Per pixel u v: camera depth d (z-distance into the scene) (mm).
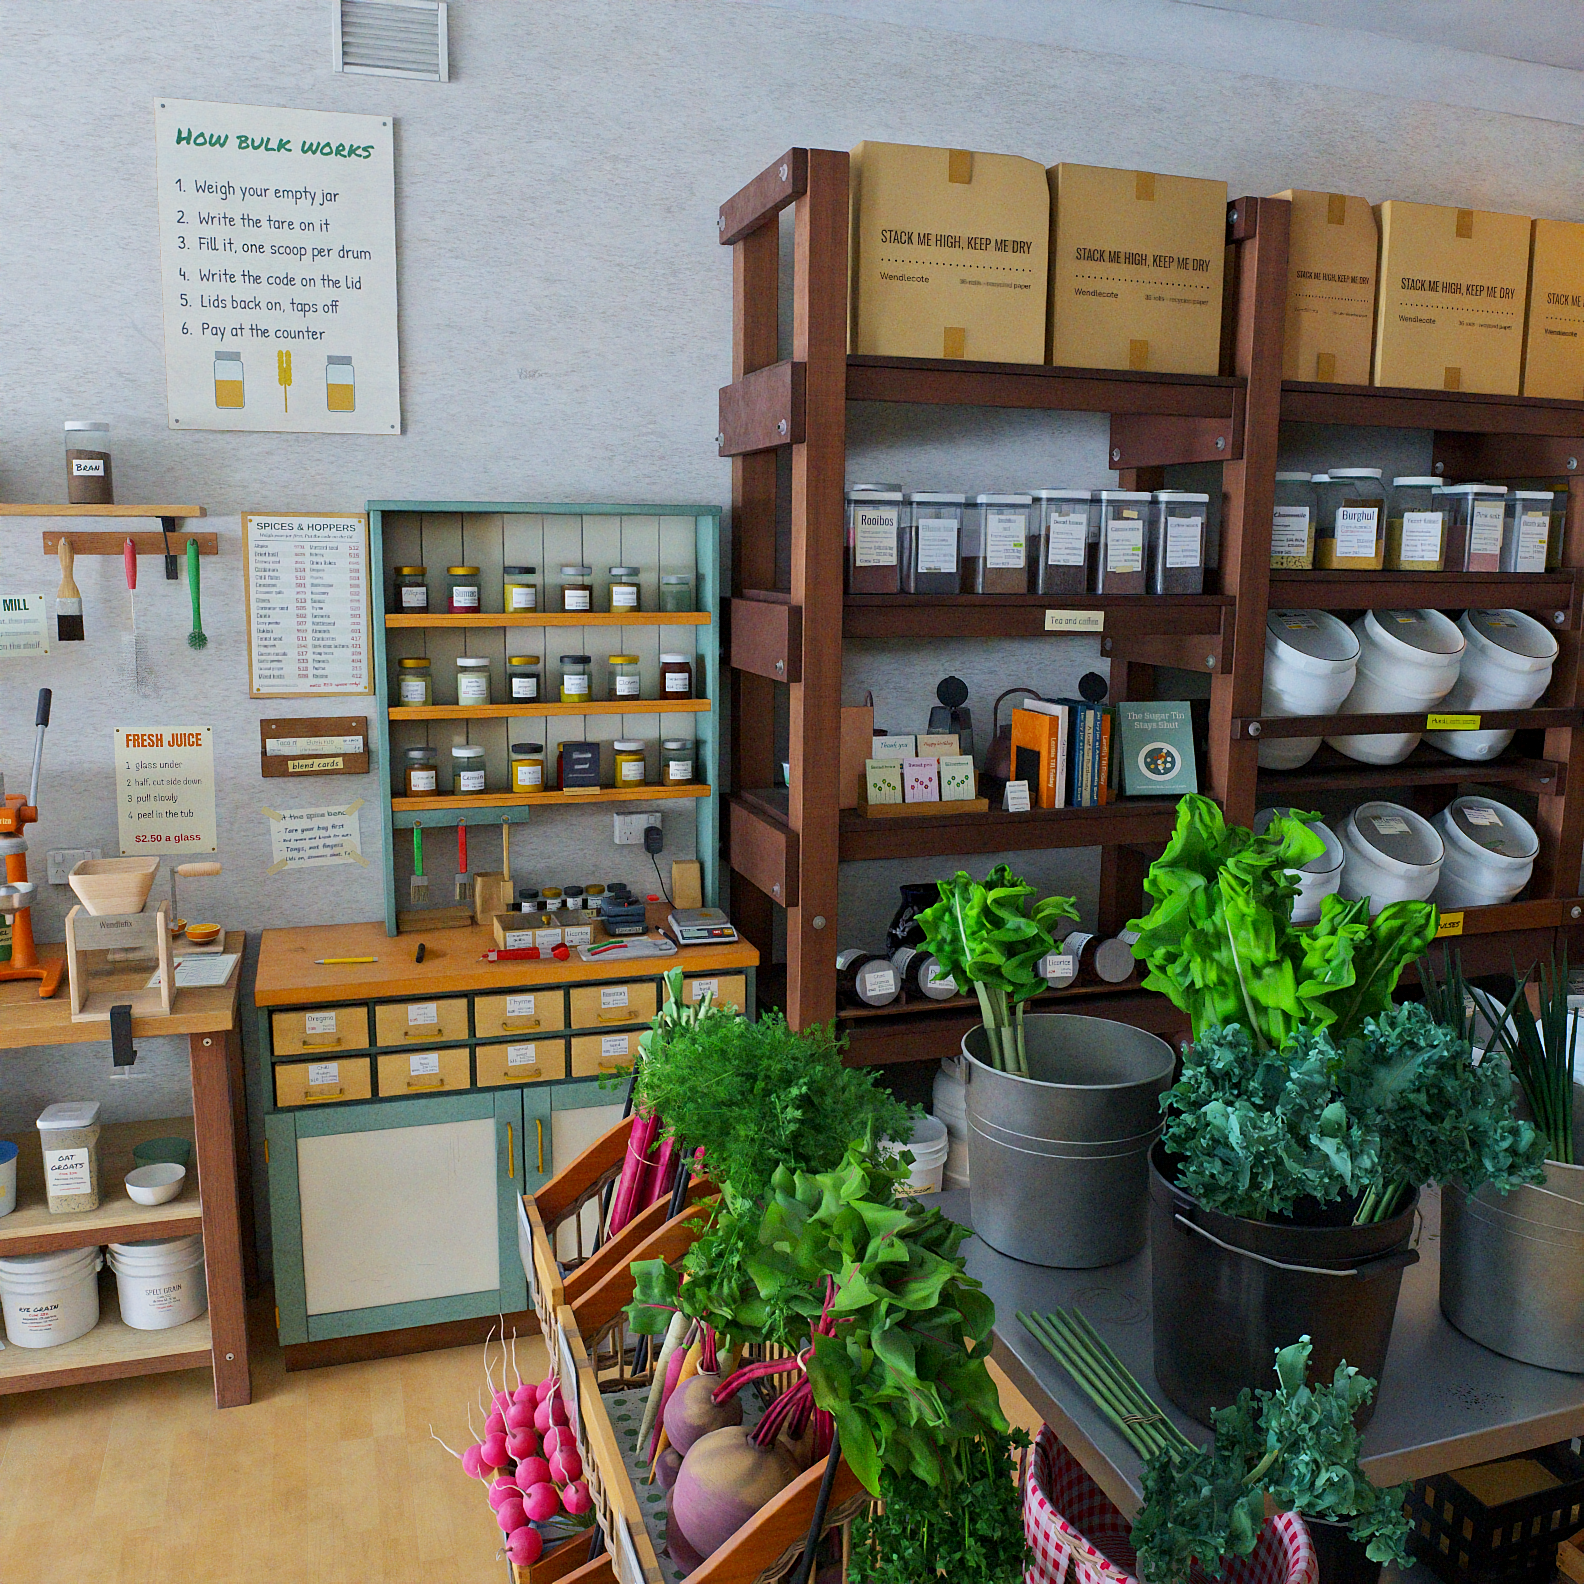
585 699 3381
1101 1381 1534
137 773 3206
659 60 3309
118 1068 3298
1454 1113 1387
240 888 3320
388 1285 3084
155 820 3235
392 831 3256
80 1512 2622
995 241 3045
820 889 3146
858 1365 1120
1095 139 3682
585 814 3551
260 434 3173
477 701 3297
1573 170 4173
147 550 3123
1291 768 3613
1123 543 3293
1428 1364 1586
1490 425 3527
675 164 3360
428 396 3273
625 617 3346
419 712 3232
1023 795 3304
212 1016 2749
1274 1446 1222
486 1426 1908
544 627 3437
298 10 3054
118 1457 2788
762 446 3139
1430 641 3717
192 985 2898
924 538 3145
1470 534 3606
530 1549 1708
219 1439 2855
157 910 2727
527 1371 3119
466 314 3269
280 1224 2981
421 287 3229
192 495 3150
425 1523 2619
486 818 3325
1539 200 4152
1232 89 3781
